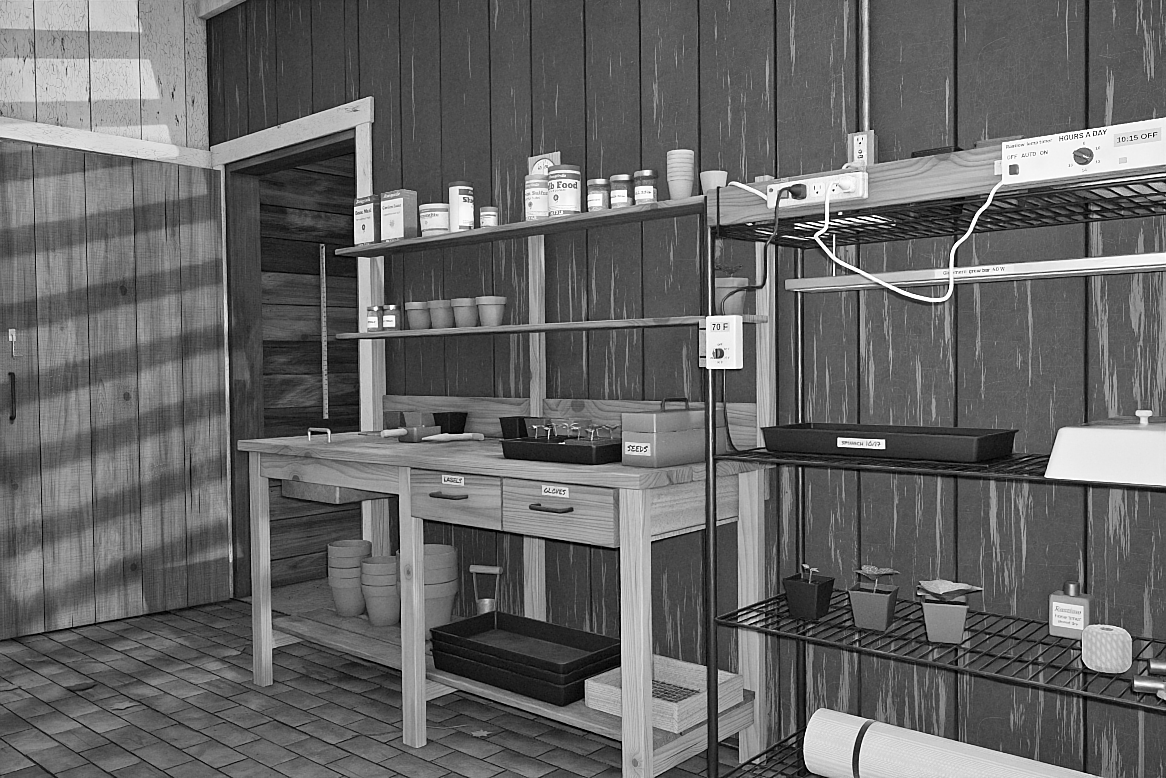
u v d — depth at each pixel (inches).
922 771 81.20
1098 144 64.59
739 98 108.08
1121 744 84.35
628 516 89.36
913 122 95.09
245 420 184.70
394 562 136.75
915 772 81.54
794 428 94.08
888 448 81.77
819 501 102.88
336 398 203.19
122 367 167.30
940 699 94.84
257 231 186.23
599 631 123.89
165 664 143.58
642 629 88.76
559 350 127.28
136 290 168.72
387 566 131.25
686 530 97.78
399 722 119.20
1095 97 84.32
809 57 102.31
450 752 109.97
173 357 173.13
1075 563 86.36
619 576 121.45
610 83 120.33
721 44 109.45
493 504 100.32
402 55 147.12
